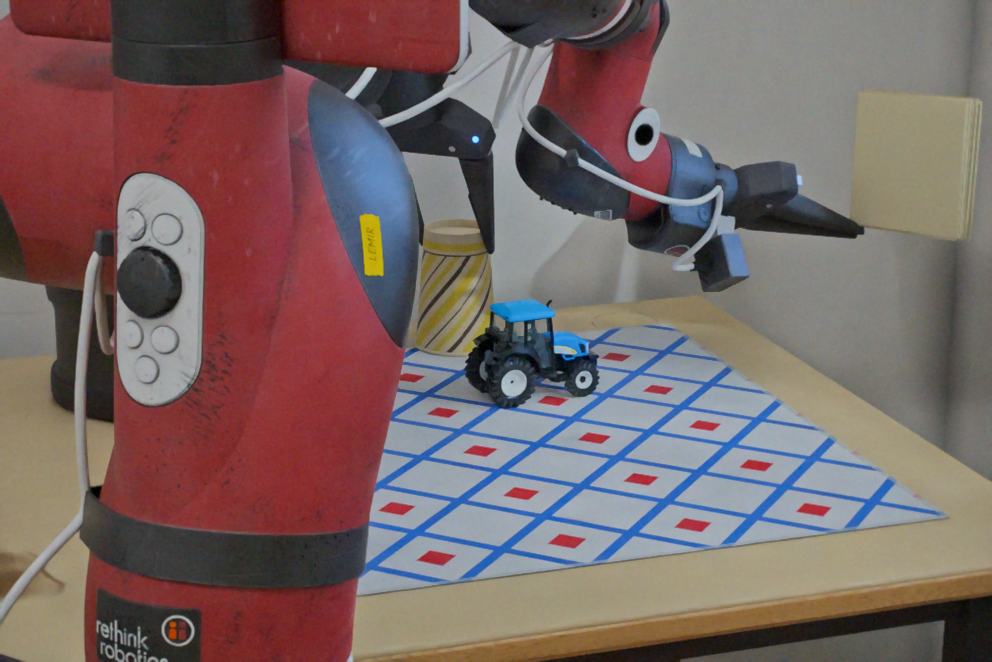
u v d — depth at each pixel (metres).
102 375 1.774
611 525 1.564
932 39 2.211
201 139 0.970
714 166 1.886
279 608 1.021
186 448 1.000
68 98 1.082
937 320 2.311
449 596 1.444
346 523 1.036
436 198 2.082
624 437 1.747
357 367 1.024
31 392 1.853
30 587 1.453
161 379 0.995
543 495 1.621
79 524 1.073
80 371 1.044
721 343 2.001
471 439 1.740
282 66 0.998
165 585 1.013
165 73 0.963
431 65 0.965
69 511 1.588
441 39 0.959
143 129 0.974
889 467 1.687
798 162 2.201
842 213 2.235
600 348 1.980
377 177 1.050
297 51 0.995
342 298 1.021
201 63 0.961
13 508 1.593
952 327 2.318
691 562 1.502
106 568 1.032
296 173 1.031
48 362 1.934
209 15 0.956
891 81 2.209
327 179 1.035
